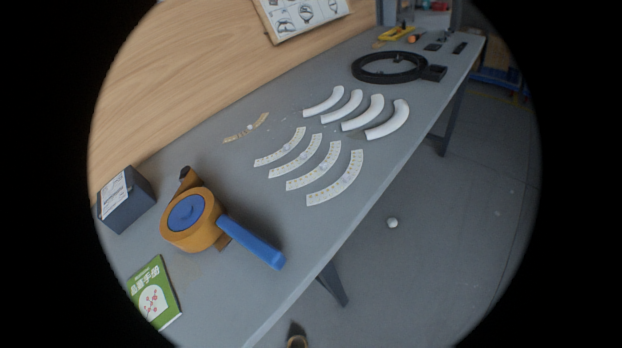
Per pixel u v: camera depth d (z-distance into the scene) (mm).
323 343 782
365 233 1099
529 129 1343
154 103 539
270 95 700
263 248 260
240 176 436
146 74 493
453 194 1143
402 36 903
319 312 874
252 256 303
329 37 930
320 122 520
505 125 1431
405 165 1371
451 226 1017
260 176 423
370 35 1009
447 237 984
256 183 411
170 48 510
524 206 968
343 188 357
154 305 261
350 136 456
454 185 1182
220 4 550
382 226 1107
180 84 572
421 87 547
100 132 451
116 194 364
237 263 299
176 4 463
